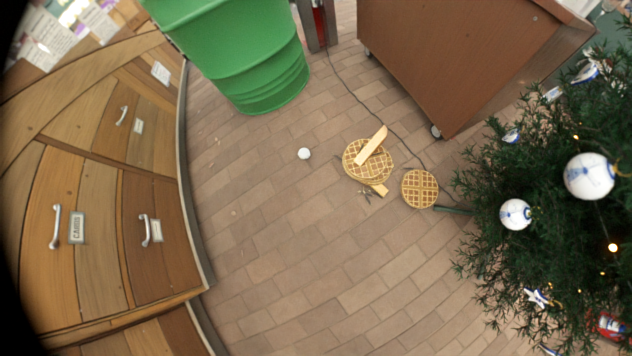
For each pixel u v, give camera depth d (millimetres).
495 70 307
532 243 222
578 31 181
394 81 908
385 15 557
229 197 666
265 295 520
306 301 521
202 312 443
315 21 871
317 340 458
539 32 173
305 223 635
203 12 289
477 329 446
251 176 705
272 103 793
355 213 651
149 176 417
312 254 592
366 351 442
